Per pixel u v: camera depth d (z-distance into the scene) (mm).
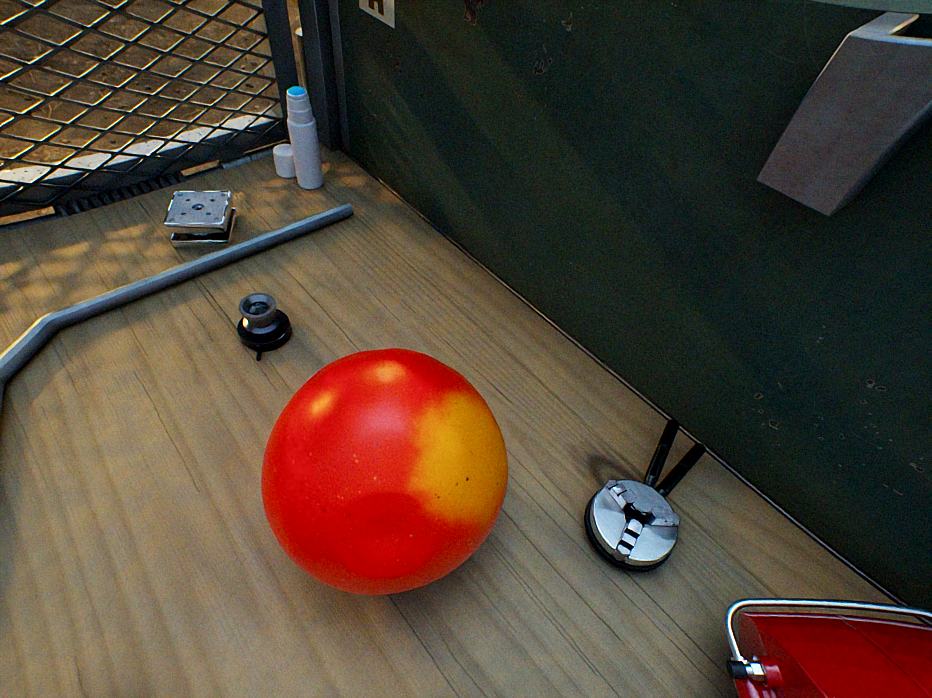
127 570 370
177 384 469
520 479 434
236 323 519
